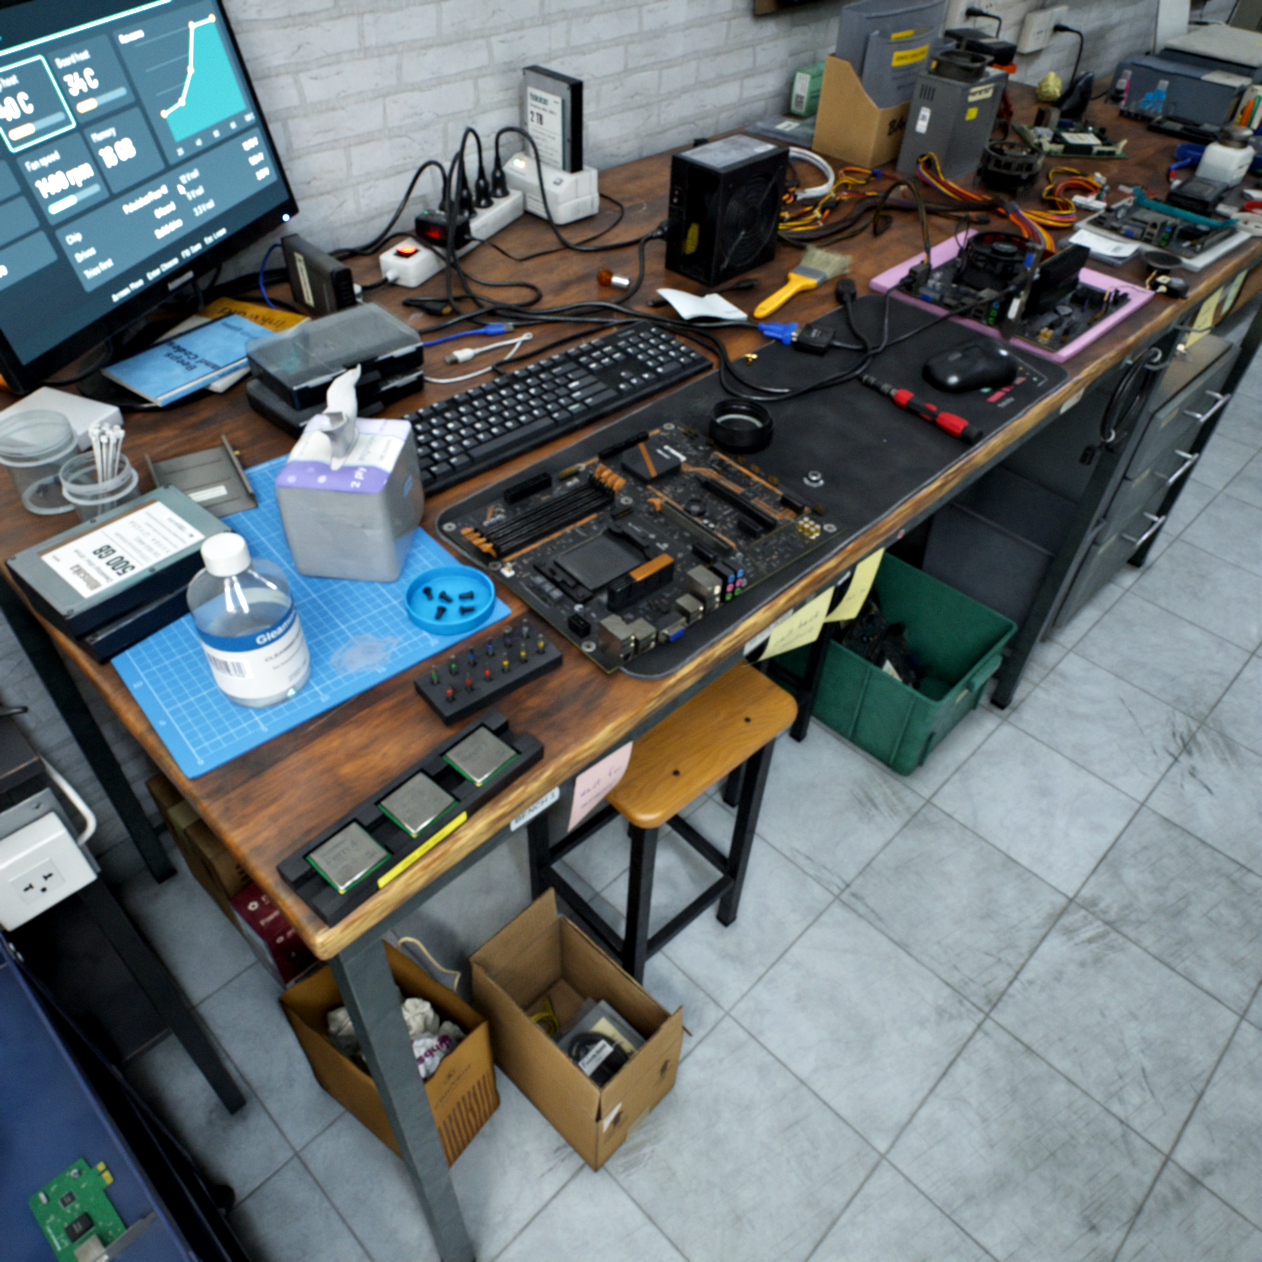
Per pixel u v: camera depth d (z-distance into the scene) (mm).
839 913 1686
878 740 1897
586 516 923
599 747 746
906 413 1087
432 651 791
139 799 1617
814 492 971
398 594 838
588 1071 1356
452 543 890
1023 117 1913
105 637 756
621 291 1287
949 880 1742
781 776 1896
